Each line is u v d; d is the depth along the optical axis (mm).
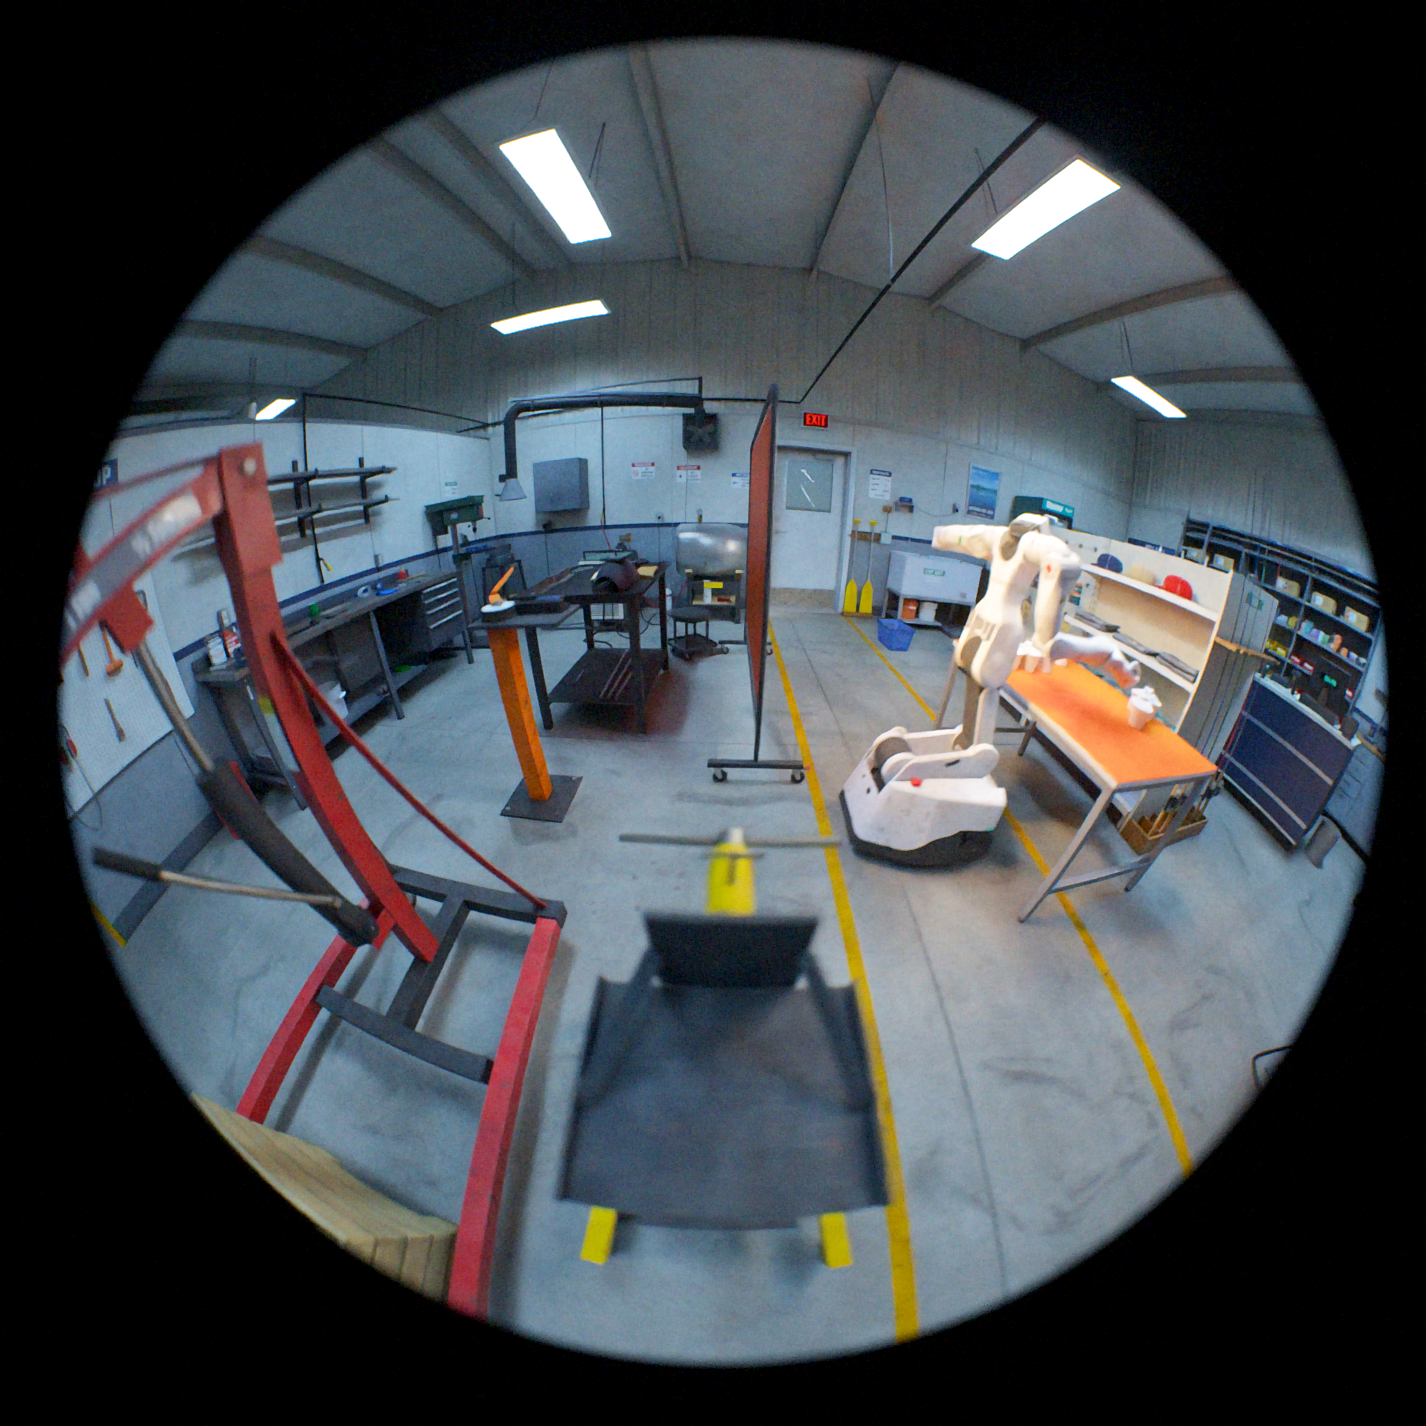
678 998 511
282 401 1929
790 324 3353
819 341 3446
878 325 3269
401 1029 647
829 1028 405
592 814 1775
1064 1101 536
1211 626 1093
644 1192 246
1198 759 868
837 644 3942
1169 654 1316
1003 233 925
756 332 3429
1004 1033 810
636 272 3005
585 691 2450
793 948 460
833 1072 399
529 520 4521
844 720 2592
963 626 4907
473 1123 575
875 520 4466
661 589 2909
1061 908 1184
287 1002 639
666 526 4591
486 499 4219
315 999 618
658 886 1438
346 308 1906
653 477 4302
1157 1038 552
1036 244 1317
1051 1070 644
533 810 1752
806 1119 340
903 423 3864
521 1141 568
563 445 4082
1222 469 2002
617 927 1261
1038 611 993
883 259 2397
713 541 4050
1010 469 3960
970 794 1345
